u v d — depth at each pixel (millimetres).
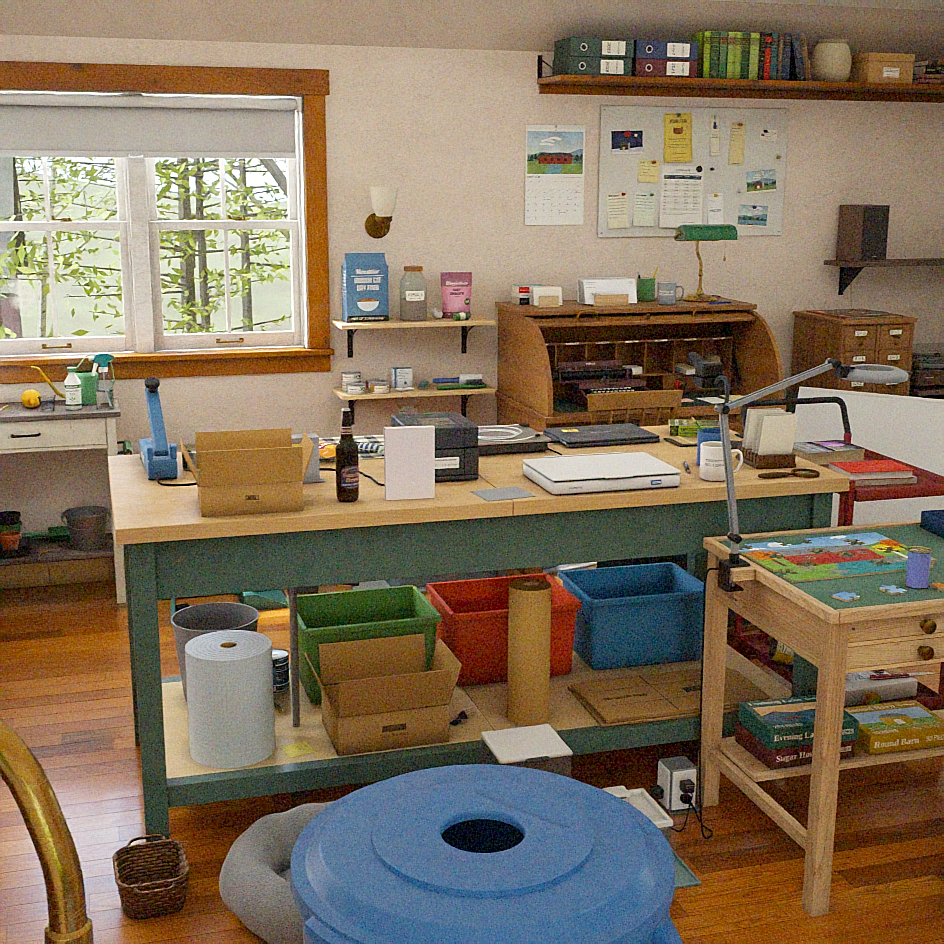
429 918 1764
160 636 4926
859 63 5852
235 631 3546
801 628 3064
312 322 5594
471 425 3553
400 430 3320
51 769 3832
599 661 4068
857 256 6090
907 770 3851
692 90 5857
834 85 5747
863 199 6247
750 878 3258
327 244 5539
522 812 2038
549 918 1766
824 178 6163
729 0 5553
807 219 6184
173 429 5541
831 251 6258
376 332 5702
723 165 5988
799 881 3245
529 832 1976
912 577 3097
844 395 5465
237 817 3553
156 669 3207
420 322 5531
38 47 5069
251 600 5211
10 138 5121
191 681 3387
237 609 3924
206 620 3926
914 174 6296
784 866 3315
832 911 3114
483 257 5768
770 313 6236
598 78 5432
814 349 6077
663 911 1863
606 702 3773
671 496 3480
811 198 6166
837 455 4213
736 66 5626
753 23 5723
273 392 5629
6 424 5017
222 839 3436
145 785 3264
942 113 6268
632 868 1894
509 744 3253
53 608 5235
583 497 3406
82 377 5215
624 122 5806
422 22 5362
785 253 6190
